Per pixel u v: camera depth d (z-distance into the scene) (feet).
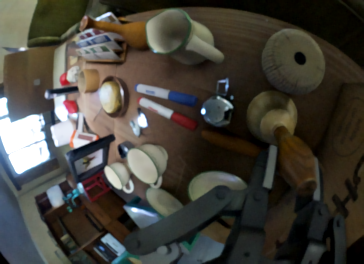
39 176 6.027
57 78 1.890
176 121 0.777
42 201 4.746
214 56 0.390
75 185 7.002
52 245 3.027
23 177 4.554
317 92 0.409
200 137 0.796
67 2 1.924
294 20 0.539
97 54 0.924
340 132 0.288
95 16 2.308
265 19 0.428
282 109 0.406
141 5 1.017
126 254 1.320
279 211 0.532
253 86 0.575
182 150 0.888
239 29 0.512
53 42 2.249
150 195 1.183
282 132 0.319
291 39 0.267
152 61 0.804
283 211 0.492
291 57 0.289
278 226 0.443
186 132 0.833
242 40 0.527
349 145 0.212
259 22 0.450
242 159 0.704
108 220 5.765
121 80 0.932
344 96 0.282
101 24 0.447
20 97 1.523
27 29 2.558
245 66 0.564
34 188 5.785
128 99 0.973
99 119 1.338
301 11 0.391
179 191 1.029
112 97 0.914
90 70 1.068
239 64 0.575
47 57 1.877
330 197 0.219
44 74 1.997
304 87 0.296
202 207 0.181
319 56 0.230
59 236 3.939
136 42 0.670
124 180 1.125
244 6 0.700
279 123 0.389
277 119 0.403
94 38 0.777
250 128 0.615
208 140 0.686
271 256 0.307
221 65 0.619
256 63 0.533
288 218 0.409
